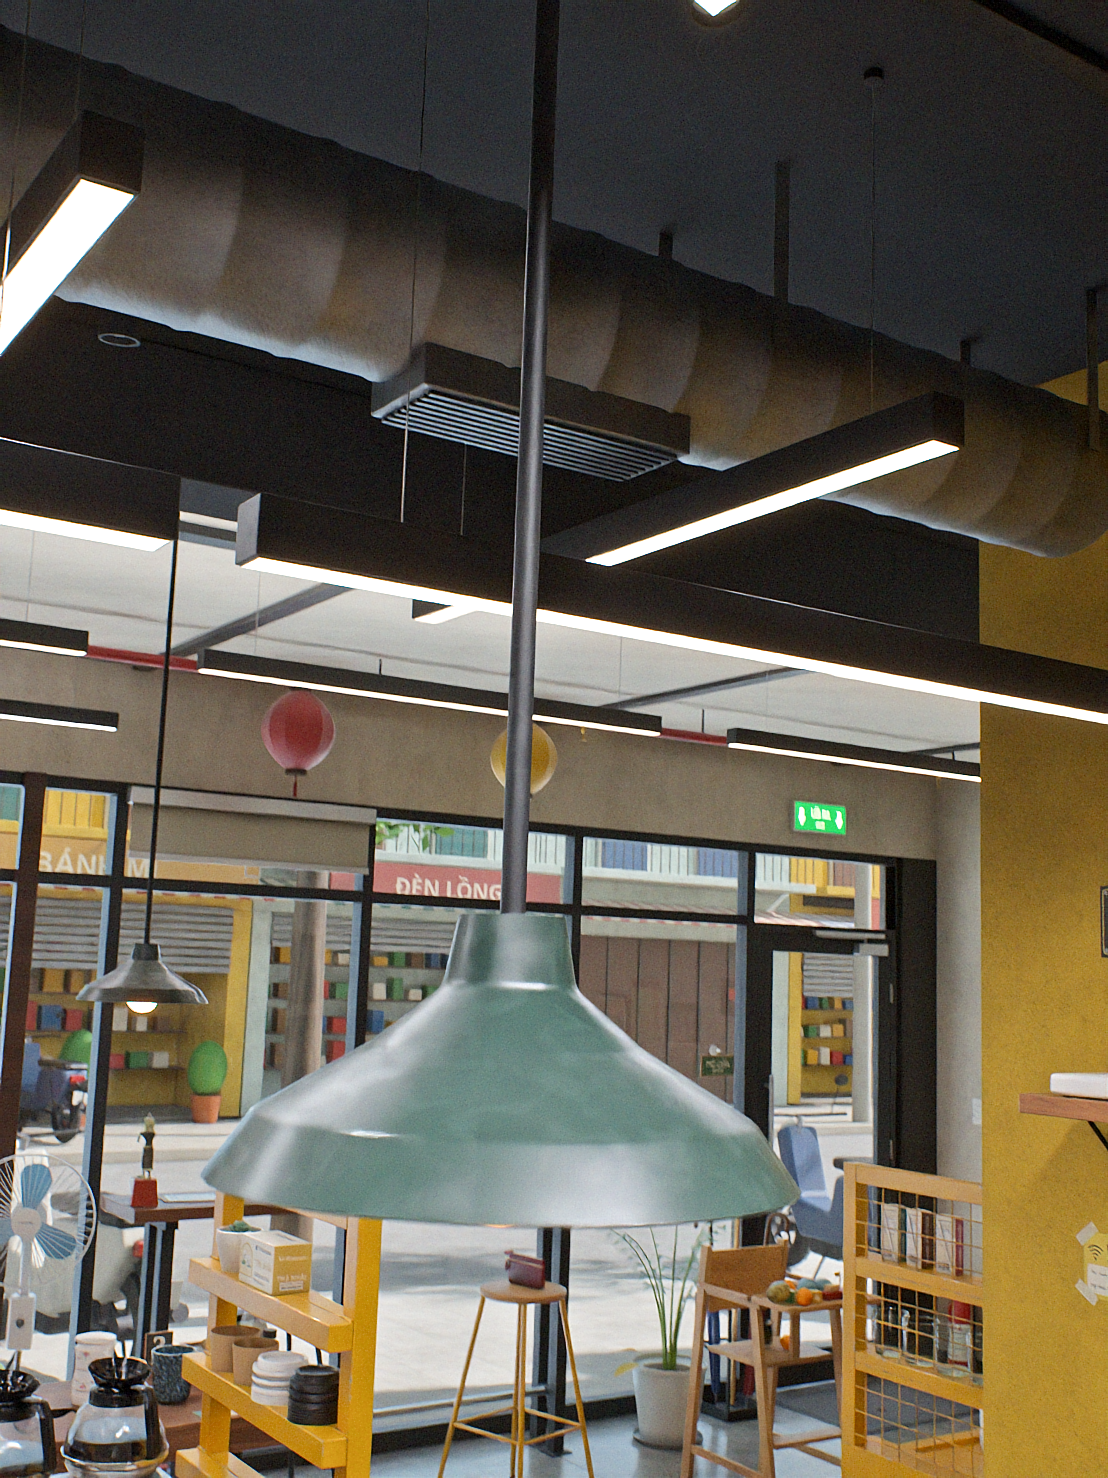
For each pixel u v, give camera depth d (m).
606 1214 0.567
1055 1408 2.593
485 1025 0.648
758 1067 7.418
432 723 6.618
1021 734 2.808
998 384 2.364
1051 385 2.838
